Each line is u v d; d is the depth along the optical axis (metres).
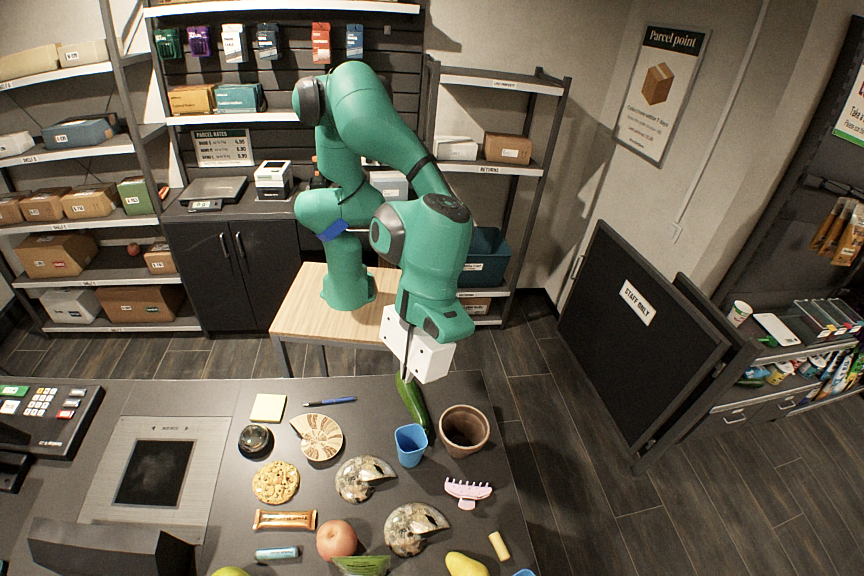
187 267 1.813
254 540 0.641
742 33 1.052
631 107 1.717
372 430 0.867
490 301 2.389
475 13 1.596
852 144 1.043
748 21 1.015
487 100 1.885
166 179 1.879
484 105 1.901
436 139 1.733
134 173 1.817
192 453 0.760
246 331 2.252
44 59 1.107
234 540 0.634
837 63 0.867
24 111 1.435
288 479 0.737
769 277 1.471
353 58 1.644
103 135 1.418
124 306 1.978
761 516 1.540
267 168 1.754
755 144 1.088
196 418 0.830
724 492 1.657
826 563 1.293
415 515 0.699
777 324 1.517
